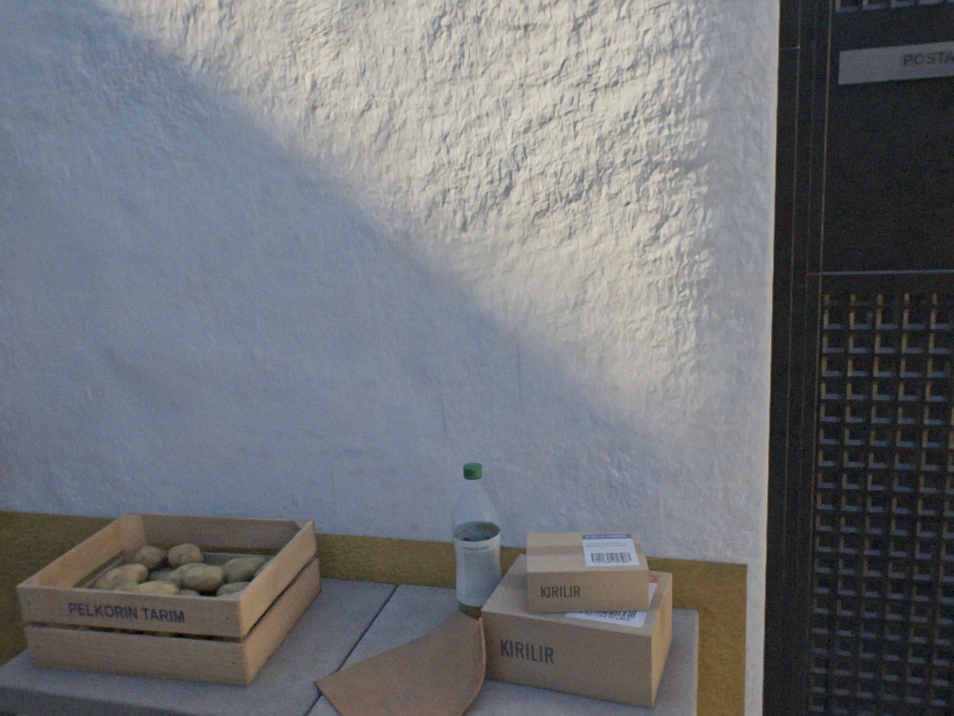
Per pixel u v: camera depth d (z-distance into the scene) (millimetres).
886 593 1586
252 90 1466
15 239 1675
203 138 1512
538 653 1252
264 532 1587
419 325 1486
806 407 1522
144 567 1533
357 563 1630
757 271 1310
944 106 1373
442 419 1516
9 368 1757
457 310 1460
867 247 1453
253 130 1483
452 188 1411
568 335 1417
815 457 1562
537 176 1369
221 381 1623
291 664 1369
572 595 1239
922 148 1396
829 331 1503
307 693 1290
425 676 1303
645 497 1447
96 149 1576
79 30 1527
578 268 1386
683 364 1375
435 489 1552
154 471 1718
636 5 1269
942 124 1380
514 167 1375
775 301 1484
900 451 1520
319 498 1626
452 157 1399
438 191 1419
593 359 1415
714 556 1439
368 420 1557
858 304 1480
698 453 1404
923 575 1564
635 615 1229
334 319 1527
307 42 1419
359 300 1506
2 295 1717
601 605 1240
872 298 1471
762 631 1459
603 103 1315
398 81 1393
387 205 1449
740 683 1474
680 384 1385
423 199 1430
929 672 1599
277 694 1292
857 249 1458
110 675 1367
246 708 1263
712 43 1253
